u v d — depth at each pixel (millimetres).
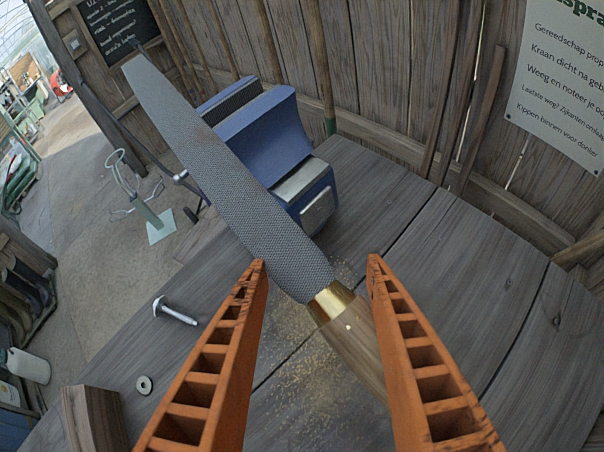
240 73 1353
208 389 70
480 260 317
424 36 576
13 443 559
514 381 229
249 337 95
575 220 549
